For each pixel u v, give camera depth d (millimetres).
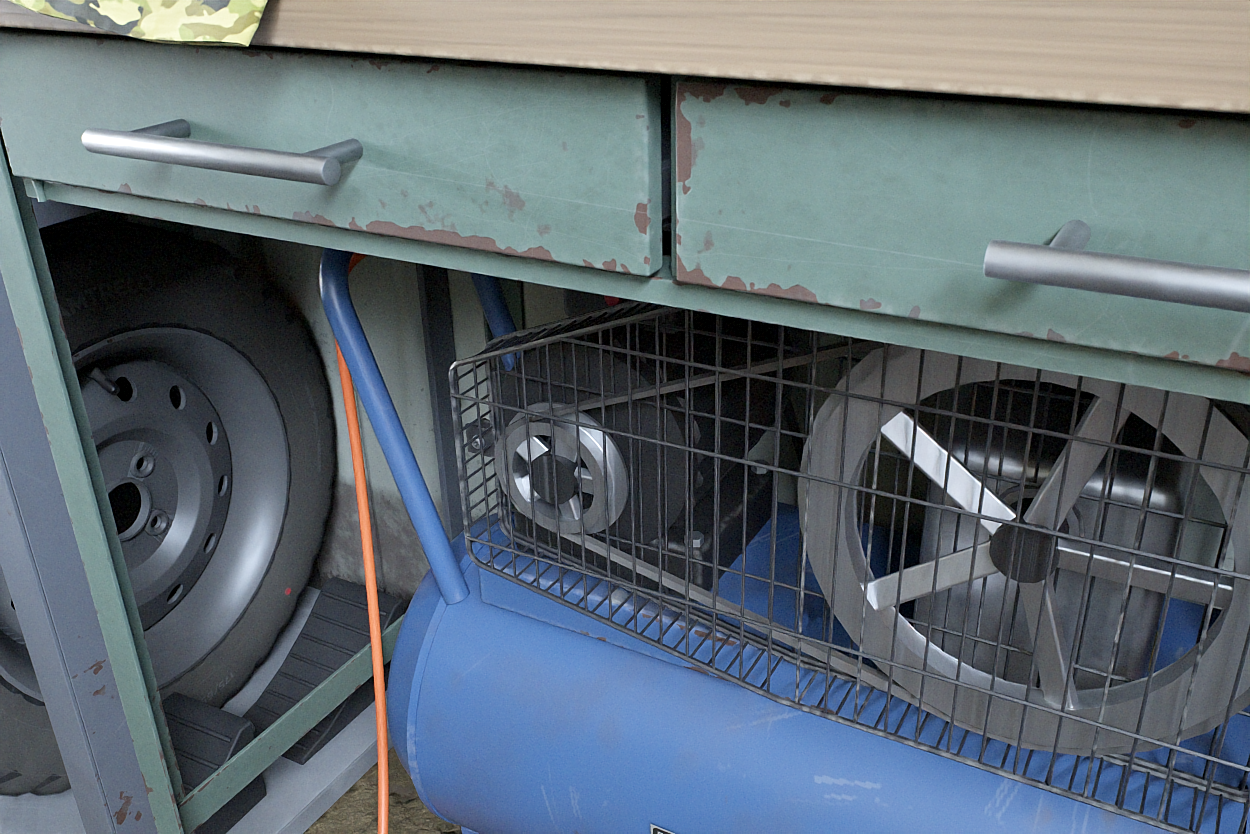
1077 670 661
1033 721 653
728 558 855
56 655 882
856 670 705
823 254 430
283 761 1251
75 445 749
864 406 624
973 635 715
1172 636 778
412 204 517
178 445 1208
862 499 685
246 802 1177
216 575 1305
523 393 722
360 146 516
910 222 408
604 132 454
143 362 1171
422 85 488
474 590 927
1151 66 333
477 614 914
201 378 1236
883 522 1082
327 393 1361
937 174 397
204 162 509
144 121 581
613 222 469
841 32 372
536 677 875
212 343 1184
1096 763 686
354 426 1044
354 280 1294
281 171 488
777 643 781
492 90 472
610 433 767
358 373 862
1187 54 327
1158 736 618
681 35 399
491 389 788
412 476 887
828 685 698
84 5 501
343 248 566
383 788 1102
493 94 472
